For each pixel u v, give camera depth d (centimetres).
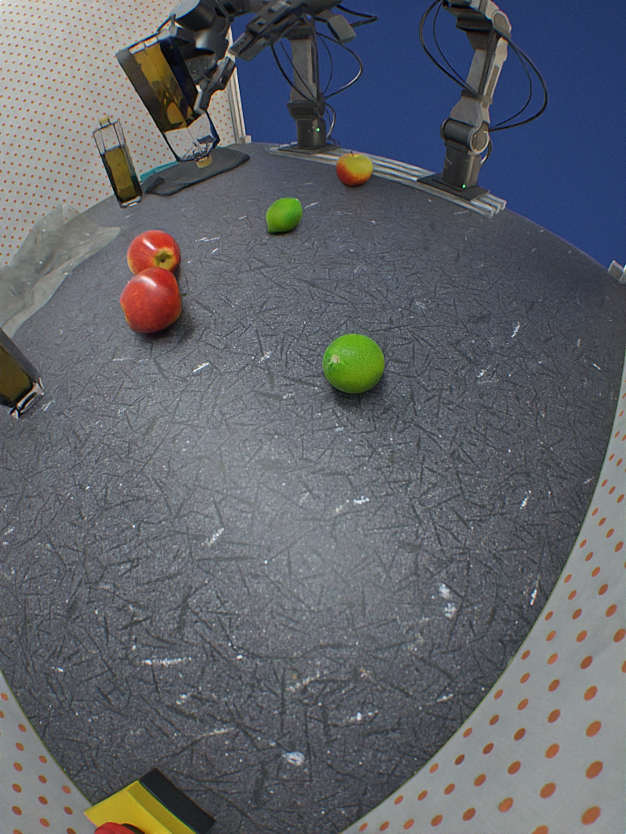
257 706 19.1
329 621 22.2
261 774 16.2
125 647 21.0
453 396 30.8
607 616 12.8
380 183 57.8
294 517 26.1
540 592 21.6
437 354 33.3
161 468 28.5
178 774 15.8
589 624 14.0
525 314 36.6
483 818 7.3
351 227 47.0
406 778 15.4
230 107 72.9
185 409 31.4
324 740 17.7
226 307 38.3
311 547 24.9
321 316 36.6
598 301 39.2
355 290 38.7
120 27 27.1
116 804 10.3
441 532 24.8
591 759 5.8
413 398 30.8
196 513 26.5
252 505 26.6
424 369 32.4
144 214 57.6
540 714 11.6
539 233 49.3
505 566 23.0
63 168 53.1
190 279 42.0
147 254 36.4
